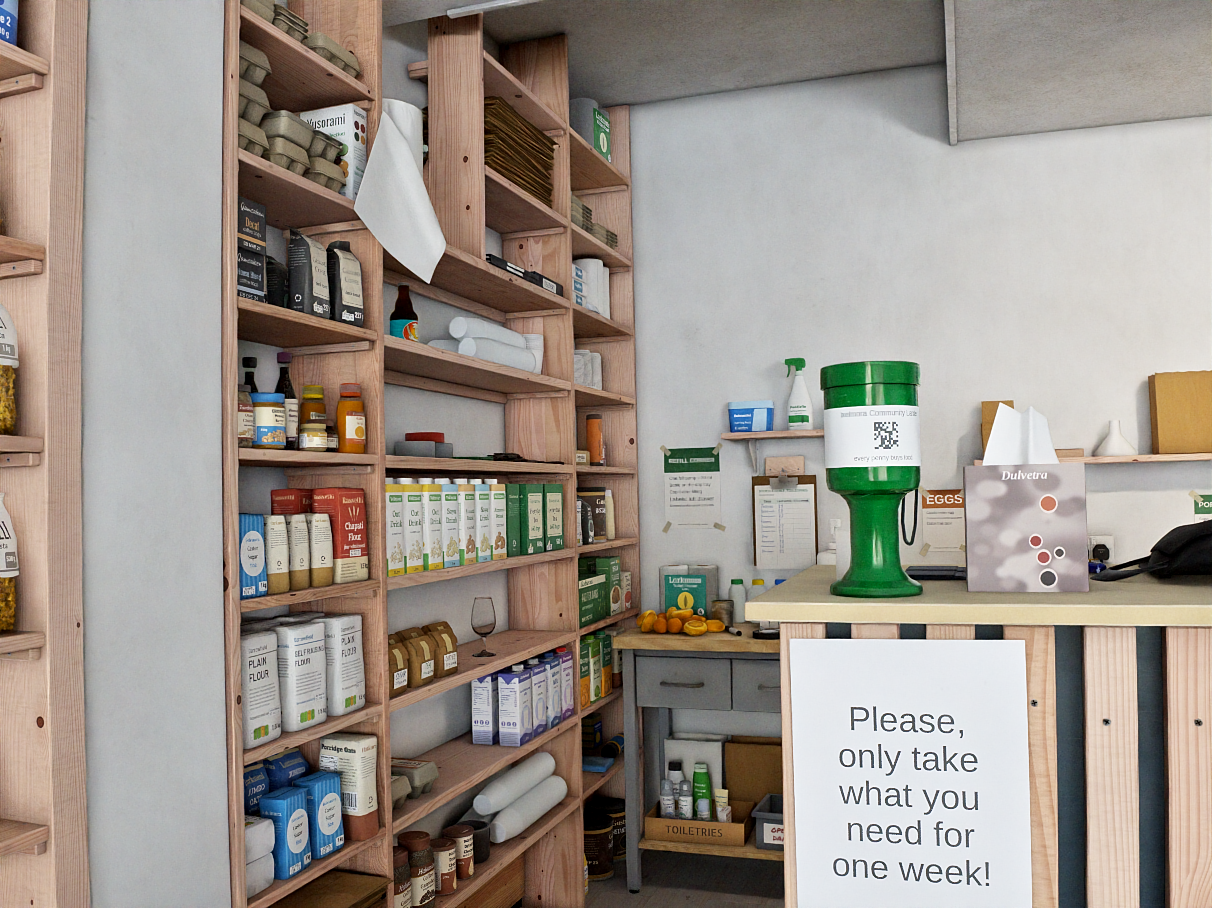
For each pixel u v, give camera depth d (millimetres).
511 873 3181
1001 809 913
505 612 3304
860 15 3214
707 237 3848
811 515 3653
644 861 3678
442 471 2672
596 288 3692
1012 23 2628
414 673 2323
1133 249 3367
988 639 949
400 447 2579
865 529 1016
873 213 3651
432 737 2825
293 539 1936
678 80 3723
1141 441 3345
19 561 1374
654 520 3886
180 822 1590
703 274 3849
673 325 3882
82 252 1446
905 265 3610
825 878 962
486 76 2854
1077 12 2561
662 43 3406
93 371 1461
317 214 2136
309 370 2237
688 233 3873
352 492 2105
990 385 3506
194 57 1675
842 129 3694
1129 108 3236
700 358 3845
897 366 994
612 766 3577
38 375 1371
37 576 1362
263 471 2176
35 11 1396
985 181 3528
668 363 3885
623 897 3348
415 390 2803
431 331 2898
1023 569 1008
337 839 2002
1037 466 1006
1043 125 3397
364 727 2169
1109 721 889
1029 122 3368
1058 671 928
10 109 1405
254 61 1835
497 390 3216
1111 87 3061
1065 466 998
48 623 1356
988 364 3510
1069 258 3432
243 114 1847
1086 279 3413
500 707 2843
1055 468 1001
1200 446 3158
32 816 1356
